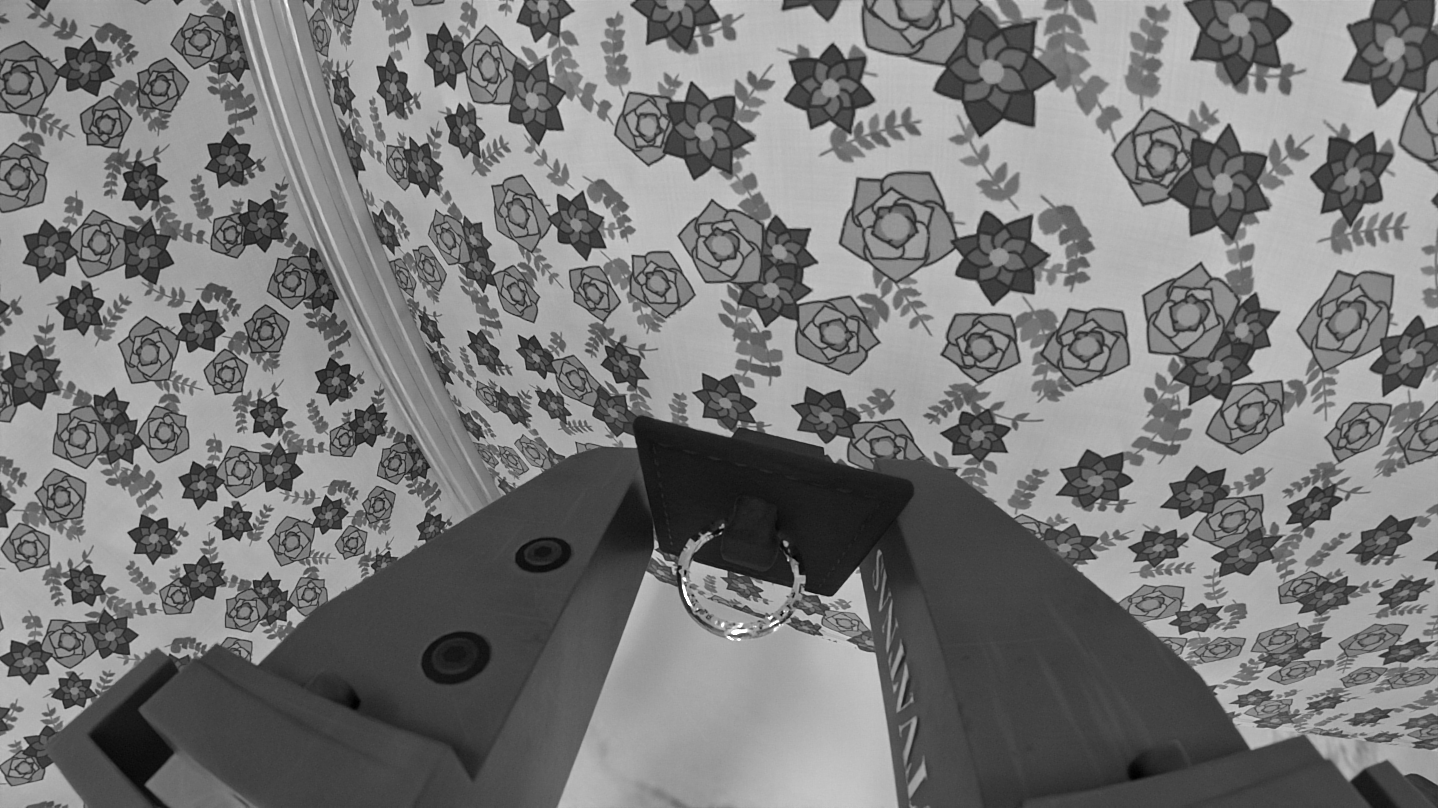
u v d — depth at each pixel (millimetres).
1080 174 98
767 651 295
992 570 59
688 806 224
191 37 147
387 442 322
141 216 155
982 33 91
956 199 120
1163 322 105
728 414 213
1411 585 72
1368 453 74
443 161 200
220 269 201
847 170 130
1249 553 117
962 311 138
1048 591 54
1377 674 92
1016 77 93
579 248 195
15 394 110
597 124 157
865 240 140
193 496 201
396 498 335
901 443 178
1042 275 119
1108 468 138
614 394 241
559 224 193
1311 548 99
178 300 183
